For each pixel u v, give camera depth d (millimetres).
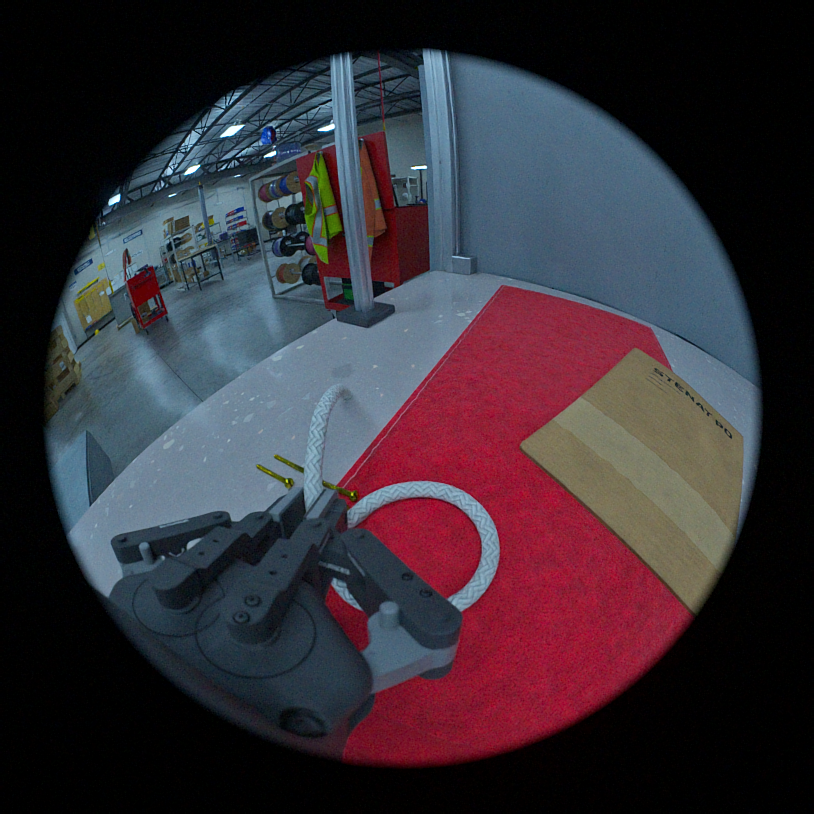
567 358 278
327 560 95
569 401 226
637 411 204
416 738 62
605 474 162
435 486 164
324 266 2075
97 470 867
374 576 73
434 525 155
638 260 331
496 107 288
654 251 298
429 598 64
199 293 4655
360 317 357
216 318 3083
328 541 100
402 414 227
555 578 121
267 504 173
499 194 425
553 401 227
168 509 164
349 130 209
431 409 229
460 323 355
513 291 441
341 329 362
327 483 176
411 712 75
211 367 2091
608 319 364
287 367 301
